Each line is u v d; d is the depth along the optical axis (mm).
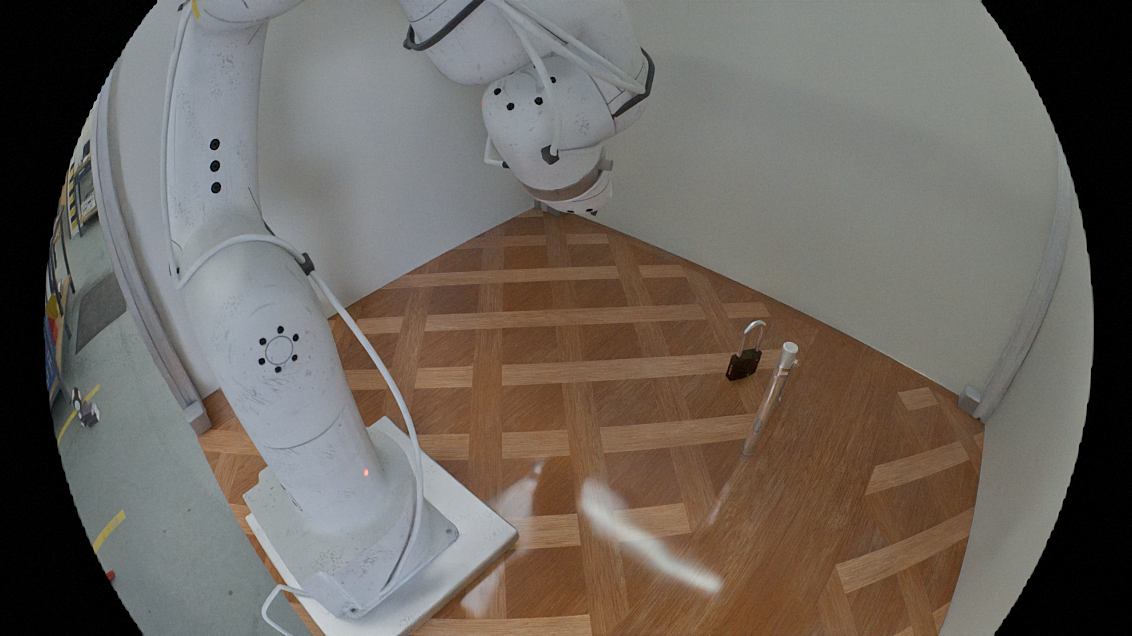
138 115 302
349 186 590
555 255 780
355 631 319
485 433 512
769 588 373
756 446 500
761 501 447
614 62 290
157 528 1111
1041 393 323
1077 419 187
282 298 219
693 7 549
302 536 309
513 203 860
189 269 214
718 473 475
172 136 220
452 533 397
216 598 993
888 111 456
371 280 688
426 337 626
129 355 1753
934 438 491
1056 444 233
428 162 676
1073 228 265
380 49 523
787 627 340
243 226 249
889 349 605
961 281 483
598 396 556
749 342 630
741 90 576
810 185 582
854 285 604
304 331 233
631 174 767
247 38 217
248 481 436
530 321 654
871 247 561
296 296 228
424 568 373
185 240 246
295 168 514
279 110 459
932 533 389
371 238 656
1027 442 320
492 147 760
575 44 256
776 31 498
